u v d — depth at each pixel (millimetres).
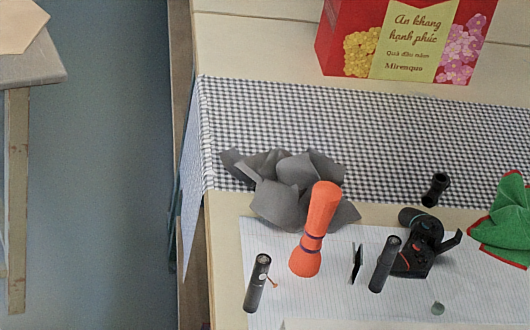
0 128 2971
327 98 1883
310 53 2000
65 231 2652
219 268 1541
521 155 1772
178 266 2325
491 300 1494
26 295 2479
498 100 1905
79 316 2431
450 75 1922
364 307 1483
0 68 1860
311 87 1909
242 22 2079
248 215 1633
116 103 3078
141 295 2487
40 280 2518
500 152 1777
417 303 1489
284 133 1797
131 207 2727
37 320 2419
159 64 3243
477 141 1800
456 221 1632
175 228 2485
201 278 2297
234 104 1858
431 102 1888
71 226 2666
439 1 1797
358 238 1596
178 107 2785
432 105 1881
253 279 1421
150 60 3259
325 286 1515
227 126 1808
